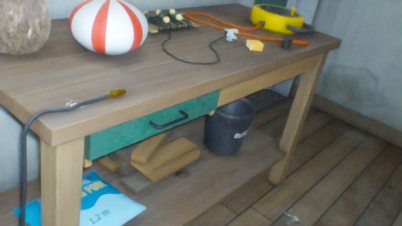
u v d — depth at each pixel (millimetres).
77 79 960
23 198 859
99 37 1025
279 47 1527
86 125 811
